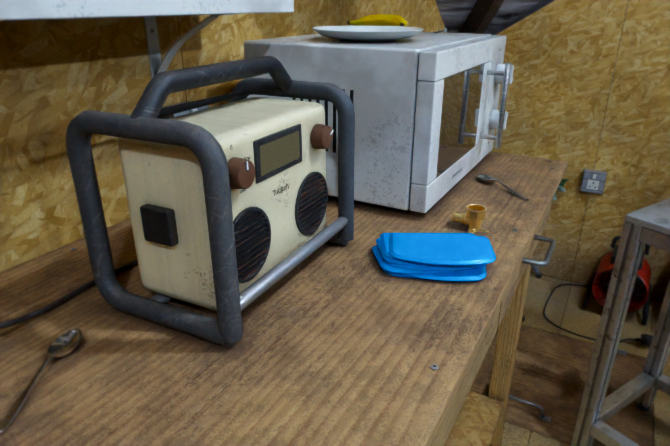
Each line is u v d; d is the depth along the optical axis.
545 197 0.977
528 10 2.286
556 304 2.229
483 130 1.116
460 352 0.545
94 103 0.786
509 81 1.104
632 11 1.949
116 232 0.819
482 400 1.377
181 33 0.908
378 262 0.711
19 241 0.725
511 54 2.200
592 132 2.154
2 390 0.488
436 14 1.994
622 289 1.253
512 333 1.294
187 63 0.934
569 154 2.226
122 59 0.814
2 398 0.478
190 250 0.550
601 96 2.093
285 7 0.825
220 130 0.537
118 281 0.617
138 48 0.836
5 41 0.659
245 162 0.521
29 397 0.480
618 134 2.111
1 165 0.684
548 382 1.772
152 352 0.542
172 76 0.520
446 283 0.678
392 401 0.478
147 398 0.479
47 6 0.498
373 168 0.877
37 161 0.725
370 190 0.895
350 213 0.751
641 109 2.043
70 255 0.745
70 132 0.531
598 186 2.175
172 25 0.887
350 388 0.493
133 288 0.661
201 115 0.609
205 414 0.461
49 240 0.764
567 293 2.314
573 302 2.244
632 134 2.087
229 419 0.456
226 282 0.511
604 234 2.269
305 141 0.658
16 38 0.670
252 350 0.546
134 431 0.443
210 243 0.501
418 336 0.570
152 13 0.605
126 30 0.810
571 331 2.047
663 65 1.960
